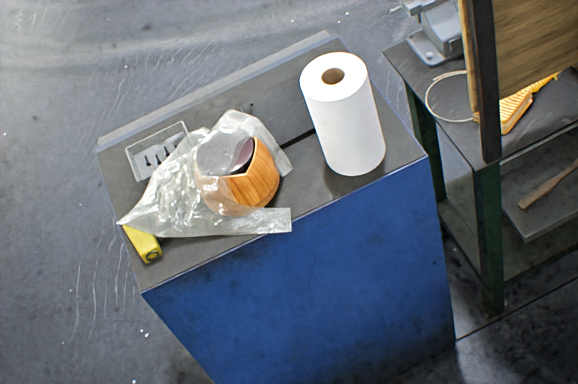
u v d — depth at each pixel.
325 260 1.698
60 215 3.094
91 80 3.519
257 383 2.017
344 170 1.568
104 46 3.635
